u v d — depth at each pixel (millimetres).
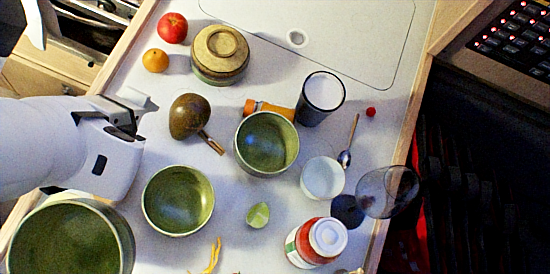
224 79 894
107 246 511
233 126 900
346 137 939
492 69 1039
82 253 514
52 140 391
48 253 508
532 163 1177
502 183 1013
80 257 513
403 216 1380
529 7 850
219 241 812
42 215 481
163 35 894
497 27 924
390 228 1146
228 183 857
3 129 343
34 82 1535
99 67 1457
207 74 886
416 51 1053
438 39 983
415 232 924
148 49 880
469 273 879
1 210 1459
